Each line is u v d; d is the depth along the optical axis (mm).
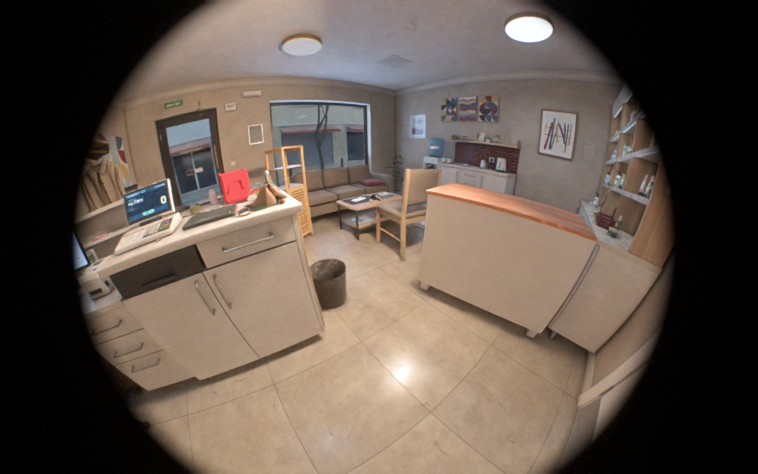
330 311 1351
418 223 2848
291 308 889
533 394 638
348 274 1763
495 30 927
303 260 838
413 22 1061
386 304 1416
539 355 844
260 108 2268
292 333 949
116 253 335
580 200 1642
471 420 611
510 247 908
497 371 829
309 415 672
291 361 954
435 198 1136
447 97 2678
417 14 933
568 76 1115
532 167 2076
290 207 690
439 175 1719
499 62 1515
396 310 1358
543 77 1375
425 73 2348
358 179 3537
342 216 3171
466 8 741
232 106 1968
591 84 948
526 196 2297
